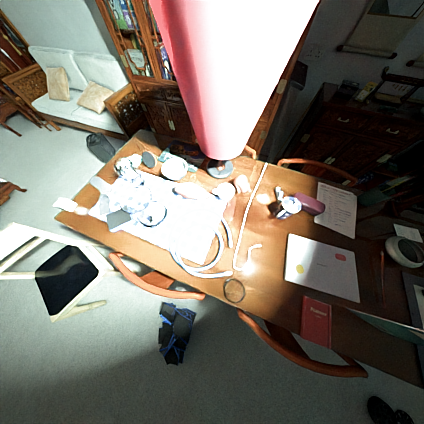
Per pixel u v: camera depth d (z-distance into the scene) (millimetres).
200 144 534
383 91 1025
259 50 233
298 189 709
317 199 674
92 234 607
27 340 1057
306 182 729
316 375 966
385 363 411
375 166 1206
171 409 897
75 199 690
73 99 1849
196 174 756
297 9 201
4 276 741
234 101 320
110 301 1183
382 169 1317
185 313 1082
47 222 1518
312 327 441
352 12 801
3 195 1546
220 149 497
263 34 214
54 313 778
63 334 1077
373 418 848
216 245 585
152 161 727
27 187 1741
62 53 1566
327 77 1080
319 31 906
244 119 380
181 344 967
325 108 999
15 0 1390
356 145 1131
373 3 744
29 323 1107
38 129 2296
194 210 635
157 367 993
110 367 991
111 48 1478
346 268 515
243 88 293
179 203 667
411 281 505
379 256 557
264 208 661
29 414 879
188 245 578
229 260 557
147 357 1019
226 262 554
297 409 892
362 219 632
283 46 244
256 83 290
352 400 905
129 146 862
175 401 914
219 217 621
